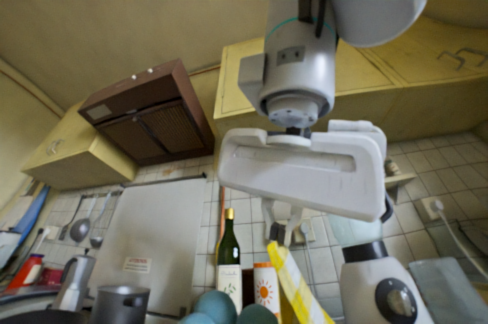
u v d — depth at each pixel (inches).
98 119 24.70
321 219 22.24
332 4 5.38
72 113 41.47
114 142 29.92
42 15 40.37
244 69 6.36
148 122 26.11
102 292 12.11
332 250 19.75
